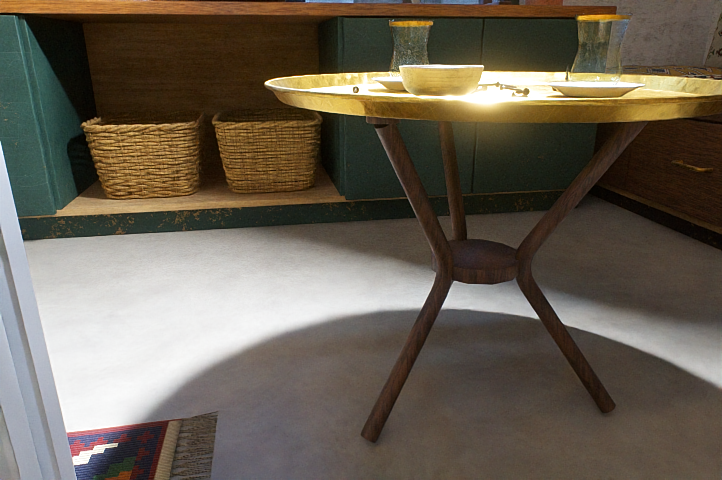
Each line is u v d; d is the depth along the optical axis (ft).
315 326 3.168
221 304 3.445
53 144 4.365
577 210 5.429
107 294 3.591
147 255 4.271
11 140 4.163
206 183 5.326
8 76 4.017
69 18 4.548
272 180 4.914
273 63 5.744
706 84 2.094
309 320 3.238
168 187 4.778
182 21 5.075
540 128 4.920
